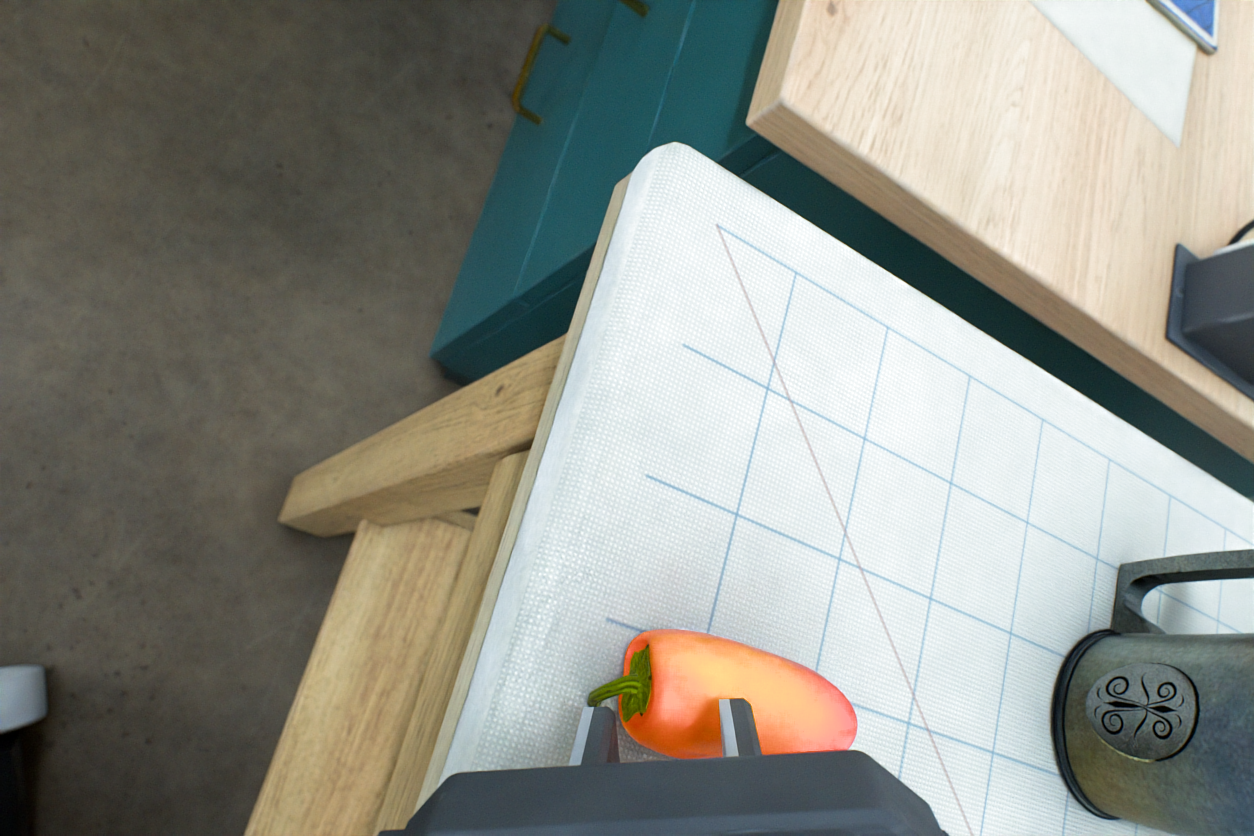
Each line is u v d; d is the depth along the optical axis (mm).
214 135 1130
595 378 321
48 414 1007
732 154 597
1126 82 687
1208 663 363
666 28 811
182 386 1077
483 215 1168
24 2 1046
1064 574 425
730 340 346
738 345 347
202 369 1090
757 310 354
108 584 1015
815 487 357
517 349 1022
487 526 485
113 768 995
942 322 405
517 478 474
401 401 1204
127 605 1021
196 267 1101
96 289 1045
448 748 309
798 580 347
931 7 586
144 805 1005
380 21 1257
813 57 528
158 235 1085
